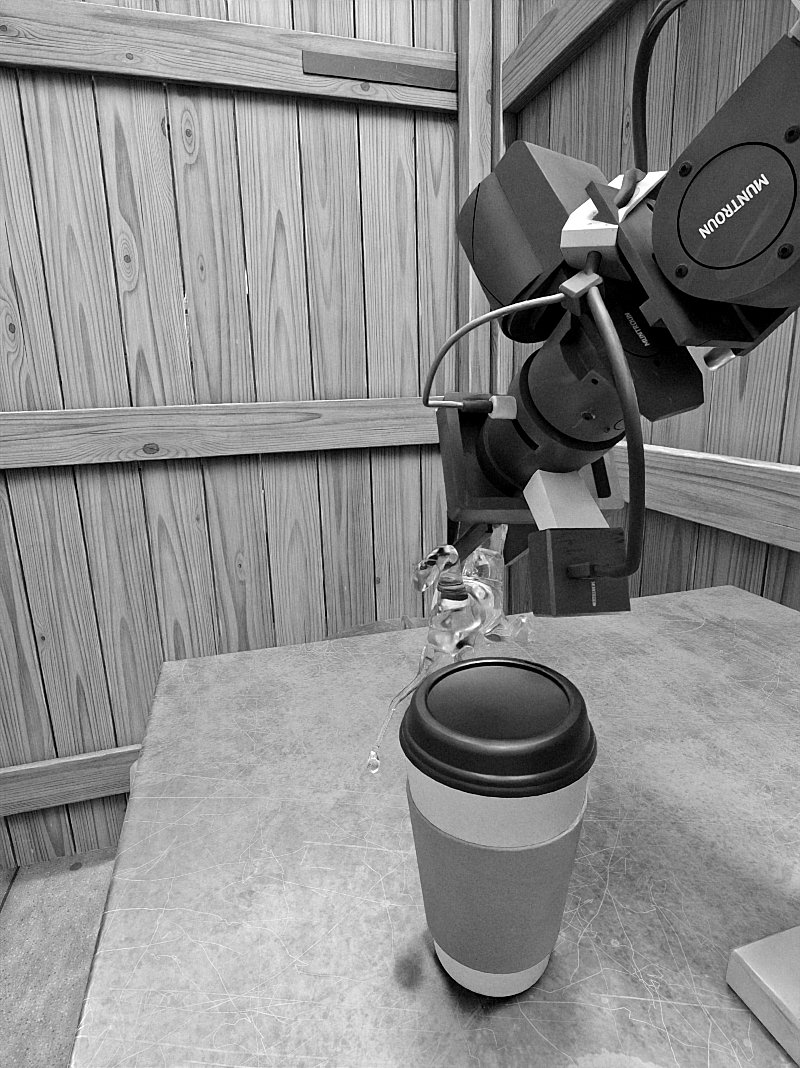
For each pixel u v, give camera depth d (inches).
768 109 7.41
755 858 10.54
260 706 16.08
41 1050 37.42
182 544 47.66
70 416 42.57
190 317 44.23
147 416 44.11
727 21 25.29
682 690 16.32
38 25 37.11
